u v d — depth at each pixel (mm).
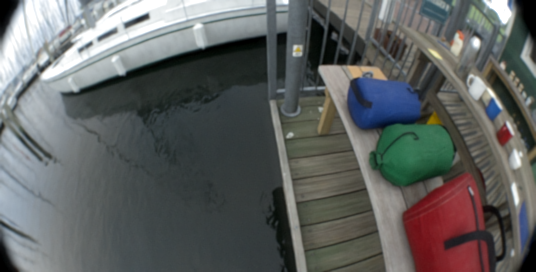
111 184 2187
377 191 614
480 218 256
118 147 2559
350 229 944
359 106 699
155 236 1834
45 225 1517
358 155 717
